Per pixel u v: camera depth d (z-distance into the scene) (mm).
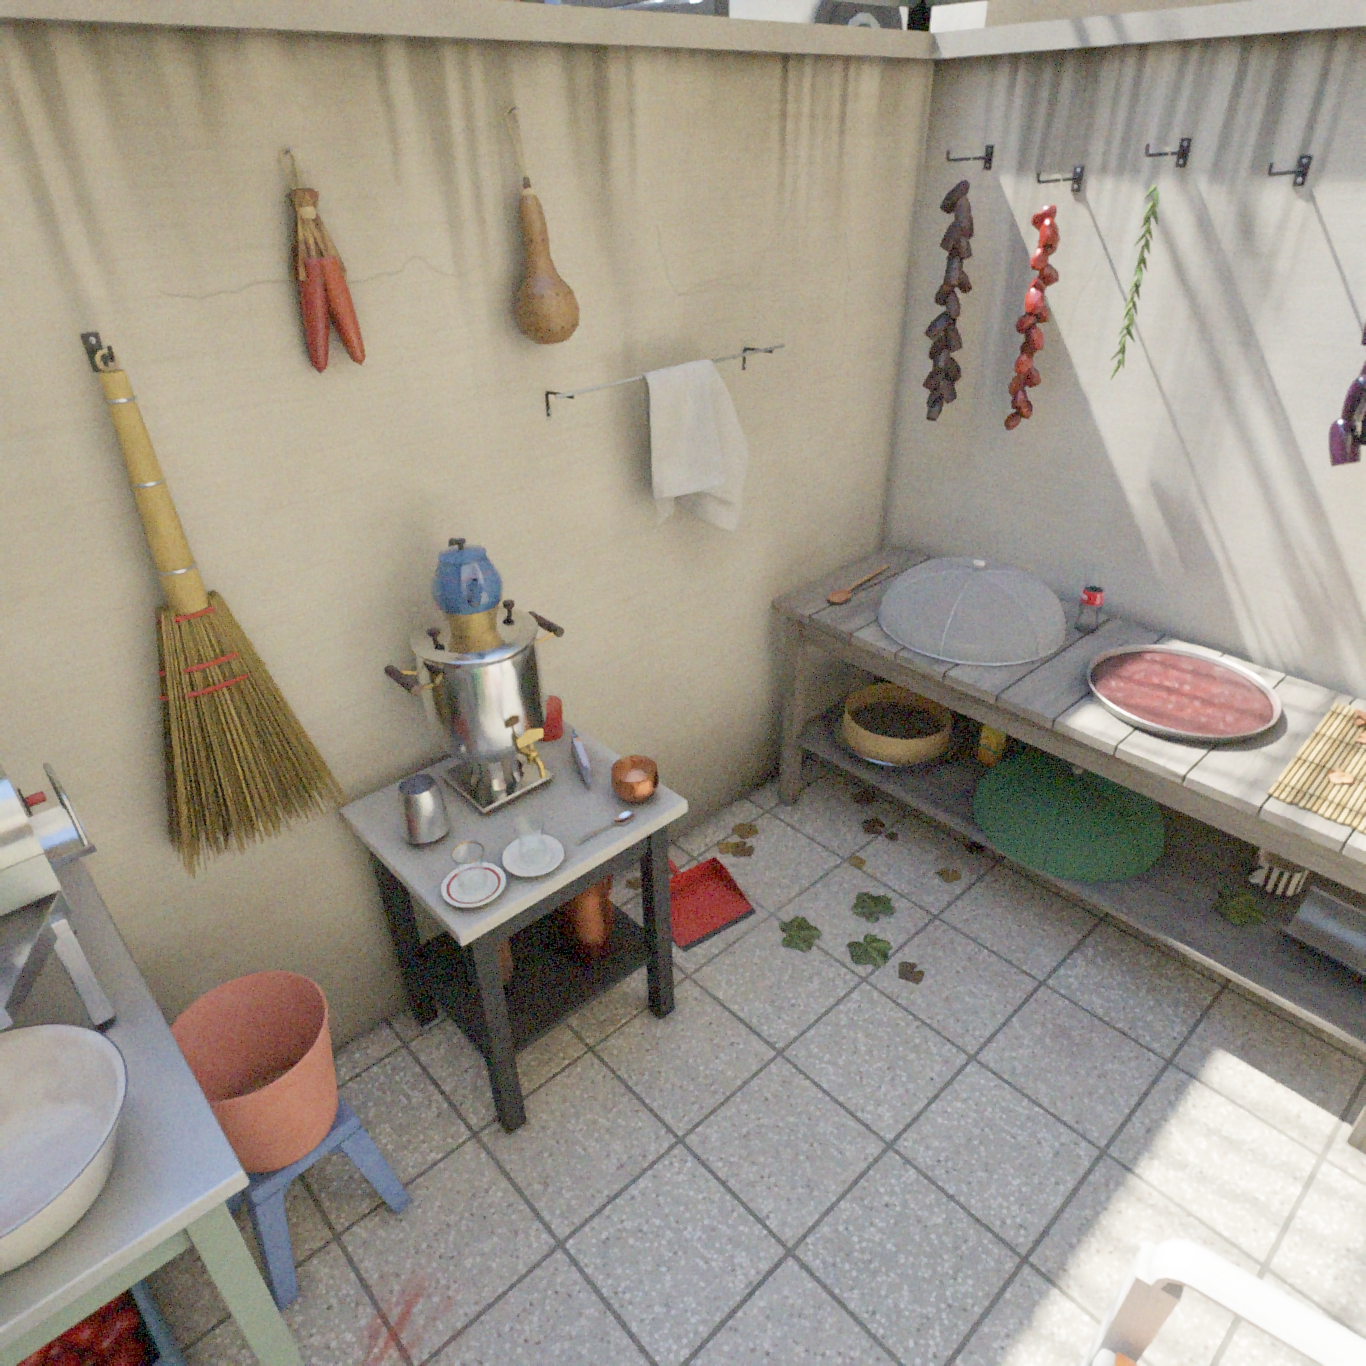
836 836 2673
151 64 1225
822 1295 1625
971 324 2368
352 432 1592
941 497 2626
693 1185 1799
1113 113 1959
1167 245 1974
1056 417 2292
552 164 1659
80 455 1334
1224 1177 1791
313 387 1520
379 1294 1641
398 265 1540
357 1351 1565
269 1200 1552
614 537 2091
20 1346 982
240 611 1575
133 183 1259
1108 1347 1171
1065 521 2375
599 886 1944
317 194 1385
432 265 1579
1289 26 1675
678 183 1856
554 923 2130
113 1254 975
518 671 1684
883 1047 2059
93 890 1450
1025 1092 1956
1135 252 2025
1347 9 1610
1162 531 2202
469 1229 1735
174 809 1556
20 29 1128
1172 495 2155
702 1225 1733
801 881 2516
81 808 1517
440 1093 1985
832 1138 1877
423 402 1660
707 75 1810
